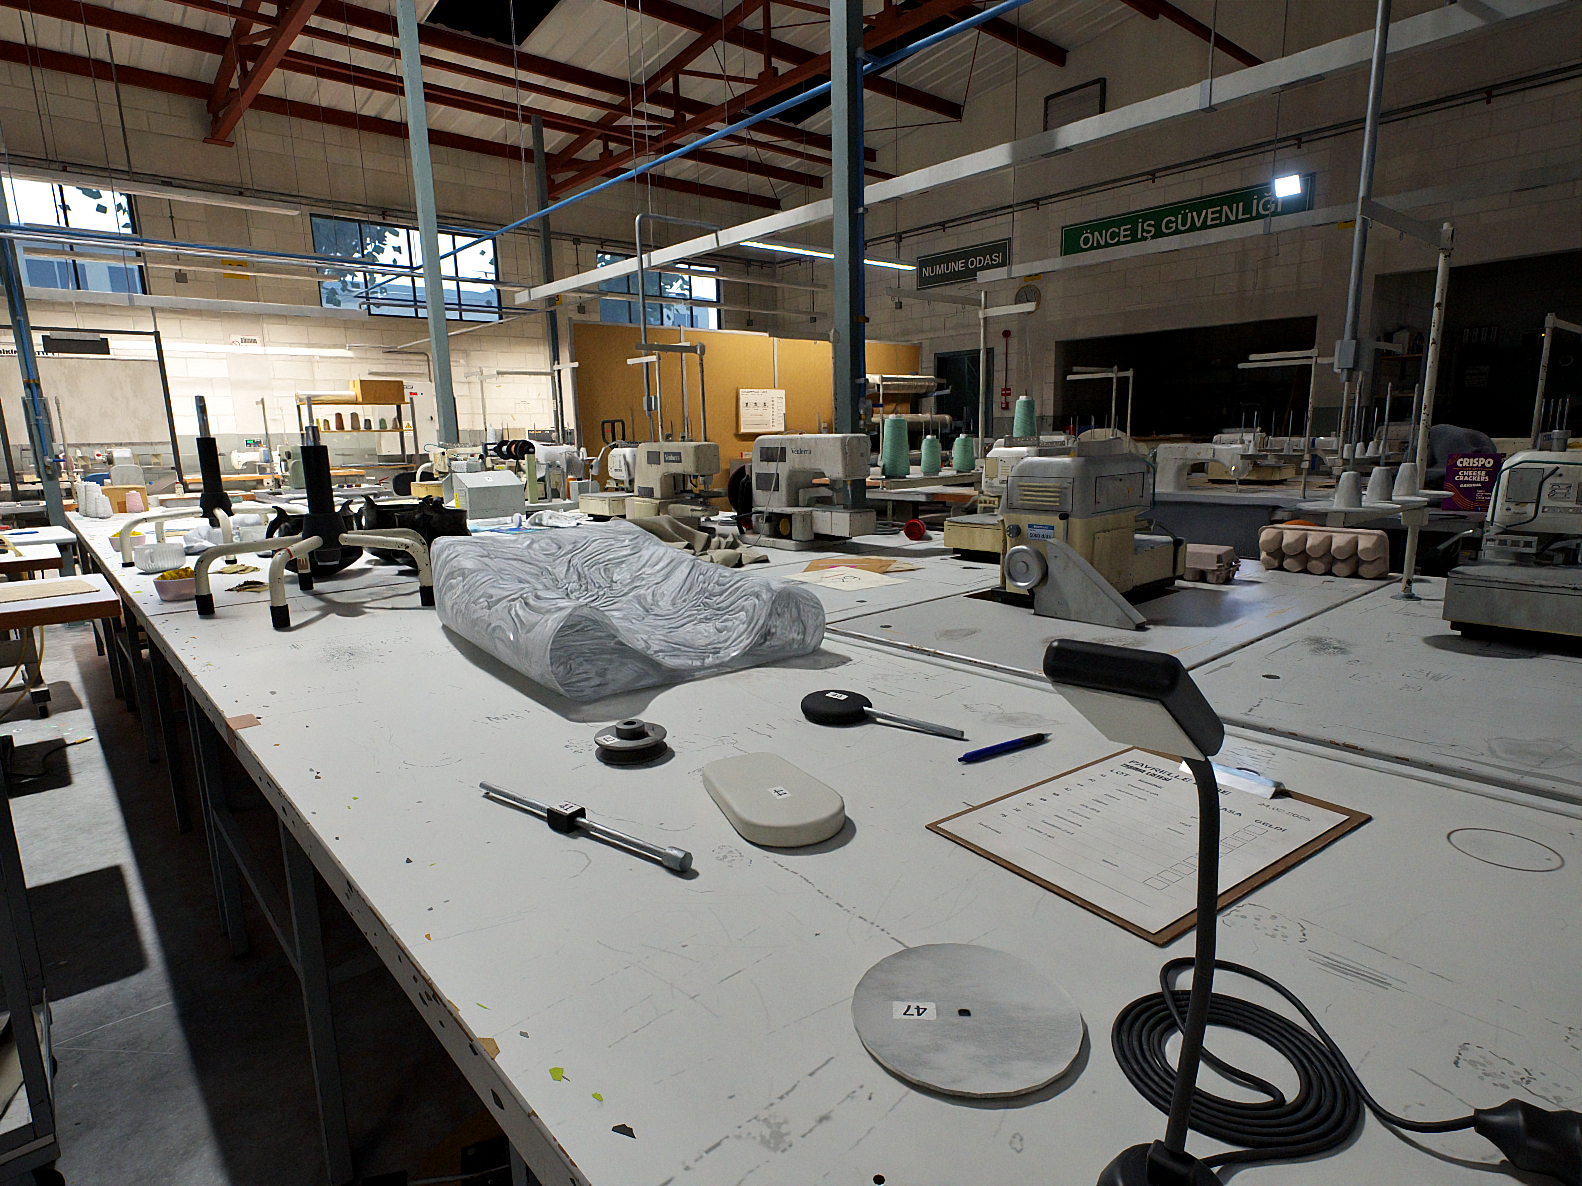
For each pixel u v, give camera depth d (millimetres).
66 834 2575
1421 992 542
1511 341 9794
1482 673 1156
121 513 4459
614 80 9652
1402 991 543
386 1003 1768
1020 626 1480
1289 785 848
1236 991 546
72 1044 1676
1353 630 1400
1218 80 2505
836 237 3058
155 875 2317
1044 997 539
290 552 1699
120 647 3679
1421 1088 466
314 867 2336
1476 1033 506
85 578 2336
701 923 634
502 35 8676
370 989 1814
